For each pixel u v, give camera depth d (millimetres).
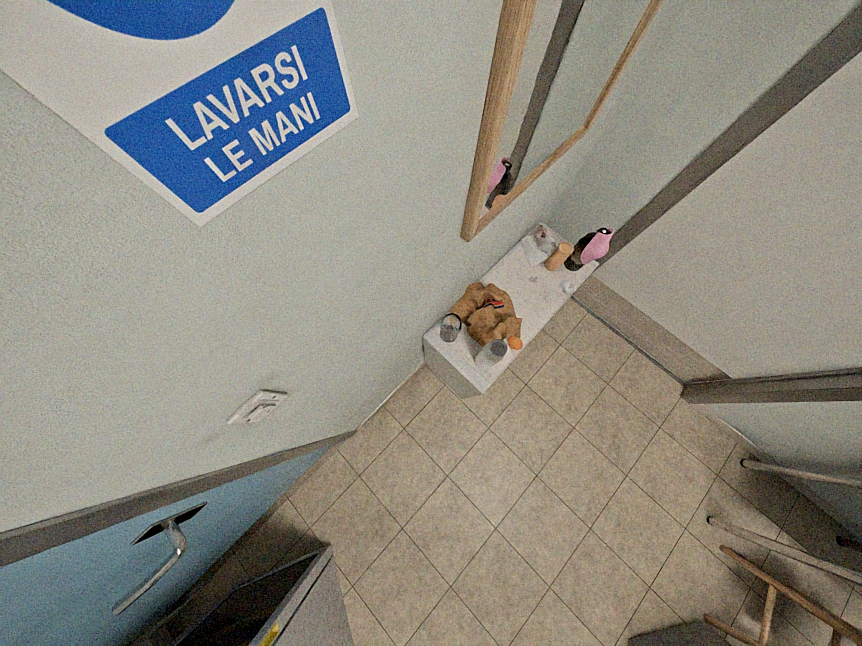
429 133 301
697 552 1311
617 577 1287
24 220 133
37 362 178
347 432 1298
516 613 1252
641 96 786
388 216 351
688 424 1486
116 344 208
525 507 1379
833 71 583
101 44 114
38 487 245
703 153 770
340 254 332
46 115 118
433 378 1583
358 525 1367
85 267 163
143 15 116
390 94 232
